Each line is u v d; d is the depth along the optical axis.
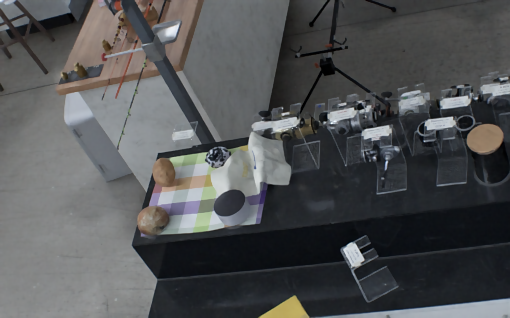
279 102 4.553
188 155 2.964
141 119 3.837
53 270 4.331
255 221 2.652
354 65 4.533
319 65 4.203
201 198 2.803
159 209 2.769
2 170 5.061
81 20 5.875
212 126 3.803
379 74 4.418
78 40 3.932
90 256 4.301
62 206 4.636
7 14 5.912
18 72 5.736
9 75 5.756
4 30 6.216
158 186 2.915
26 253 4.492
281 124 2.607
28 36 6.013
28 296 4.271
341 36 4.731
